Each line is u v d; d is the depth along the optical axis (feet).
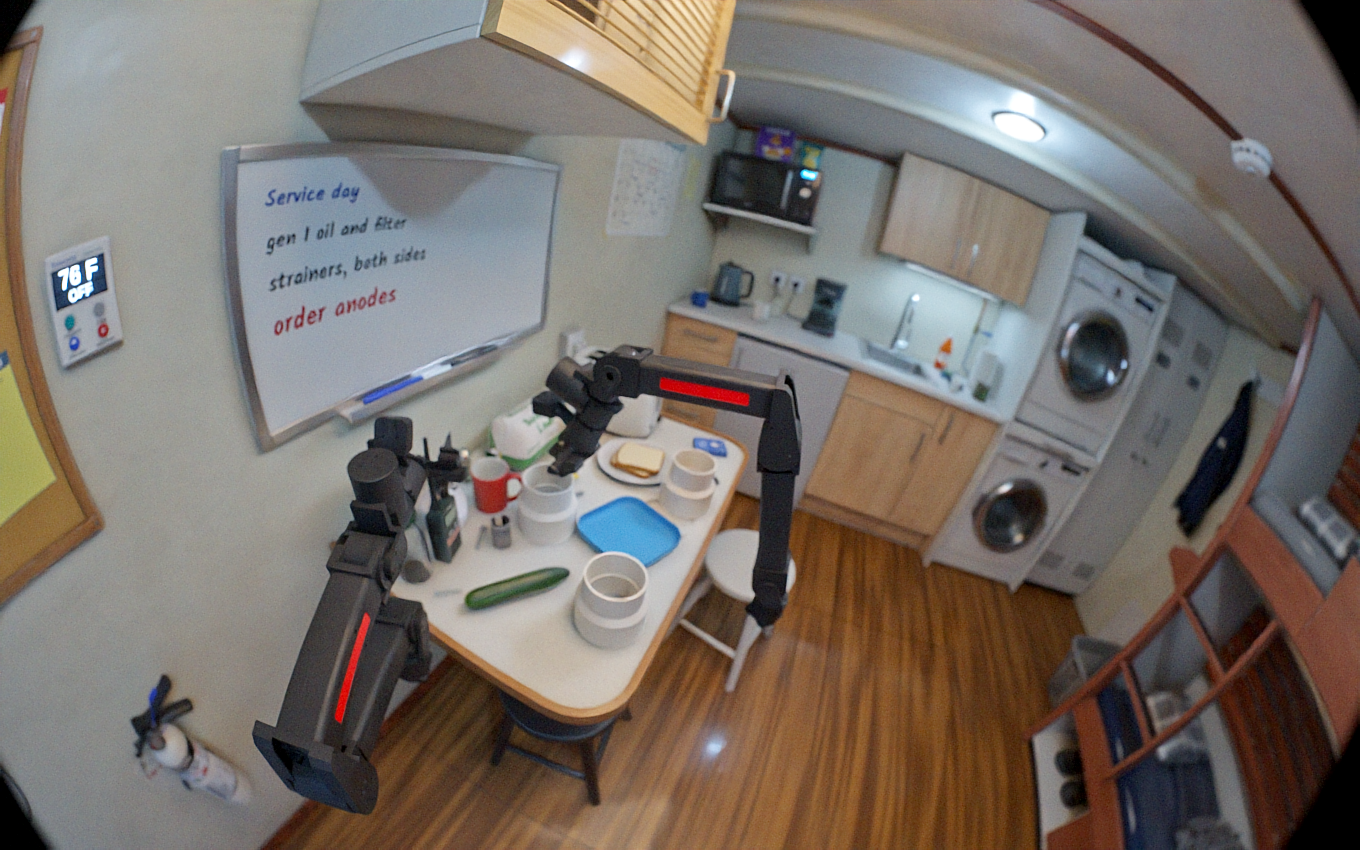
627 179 4.072
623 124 1.956
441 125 1.882
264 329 1.368
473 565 2.316
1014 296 5.261
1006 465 5.462
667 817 2.766
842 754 3.457
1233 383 2.626
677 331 6.845
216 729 1.109
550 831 2.454
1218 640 1.669
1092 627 4.794
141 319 0.767
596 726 2.376
